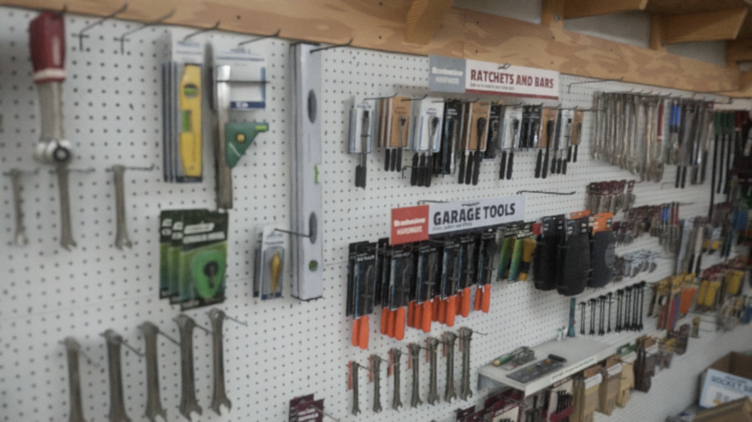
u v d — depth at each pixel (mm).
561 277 2071
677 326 3164
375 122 1613
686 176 3009
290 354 1519
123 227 1162
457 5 1840
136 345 1253
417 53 1657
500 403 2027
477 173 1783
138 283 1241
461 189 1877
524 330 2204
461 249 1826
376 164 1633
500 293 2078
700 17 2597
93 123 1146
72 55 1107
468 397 2029
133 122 1195
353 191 1591
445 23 1716
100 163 1163
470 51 1800
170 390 1315
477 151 1773
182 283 1172
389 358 1741
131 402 1260
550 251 2116
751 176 3353
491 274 1949
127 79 1178
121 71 1168
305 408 1492
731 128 3160
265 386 1480
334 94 1513
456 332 1945
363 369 1692
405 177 1718
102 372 1212
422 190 1763
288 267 1483
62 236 1103
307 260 1430
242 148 1292
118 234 1170
